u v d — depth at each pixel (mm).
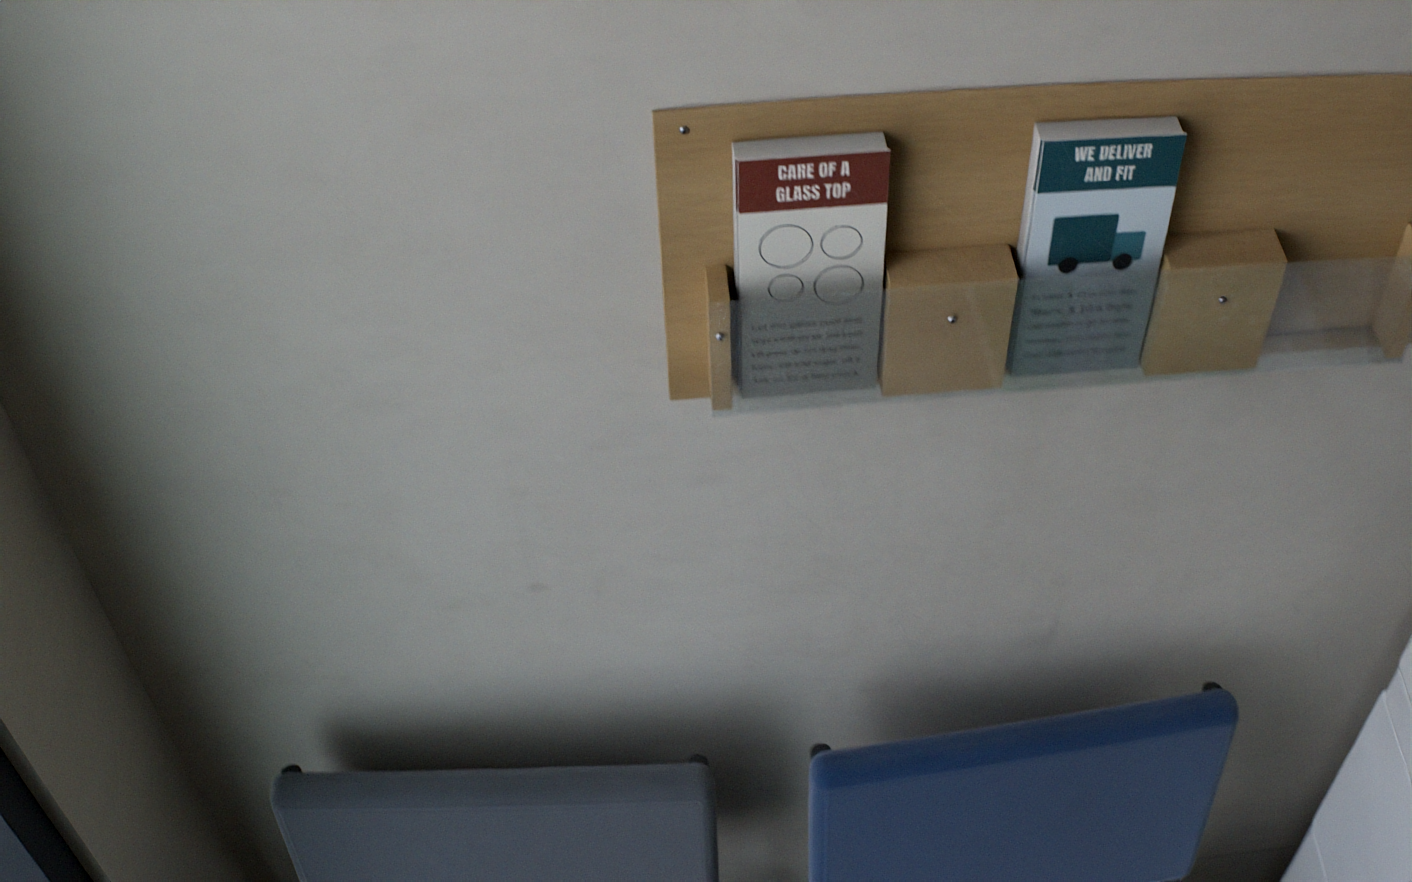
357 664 1438
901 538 1368
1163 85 1026
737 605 1419
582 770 1431
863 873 1520
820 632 1461
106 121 974
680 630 1439
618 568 1364
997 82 1020
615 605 1403
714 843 1474
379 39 954
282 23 937
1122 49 1007
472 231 1075
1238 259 1109
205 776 1564
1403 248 1145
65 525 1260
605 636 1436
